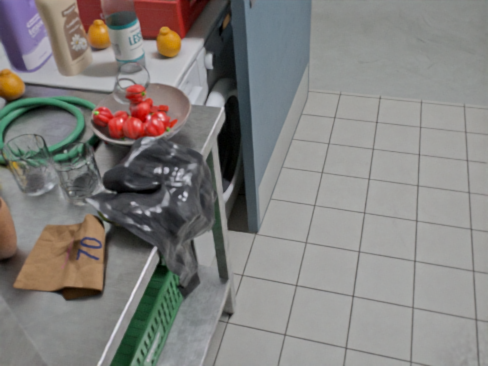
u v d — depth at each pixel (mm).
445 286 1828
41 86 1400
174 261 1024
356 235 2019
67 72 1387
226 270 1615
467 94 2624
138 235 934
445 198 2127
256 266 1945
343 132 2474
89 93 1320
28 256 942
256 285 1884
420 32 3095
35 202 1048
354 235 2020
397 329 1722
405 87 2703
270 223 2093
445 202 2111
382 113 2559
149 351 1382
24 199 1056
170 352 1481
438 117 2507
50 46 1356
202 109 1238
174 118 1164
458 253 1926
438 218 2053
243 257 1979
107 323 836
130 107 1151
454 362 1628
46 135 1206
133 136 1075
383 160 2315
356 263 1924
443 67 2812
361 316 1765
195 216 1029
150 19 1475
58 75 1412
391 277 1870
